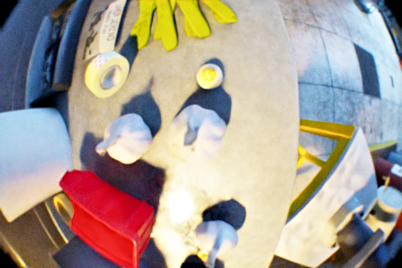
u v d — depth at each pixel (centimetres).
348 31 64.9
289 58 13.6
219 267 20.5
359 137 19.4
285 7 76.9
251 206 17.4
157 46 15.3
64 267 11.6
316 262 26.7
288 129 15.2
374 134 79.8
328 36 74.7
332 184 22.2
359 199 21.3
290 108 14.7
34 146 11.5
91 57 16.6
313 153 97.0
